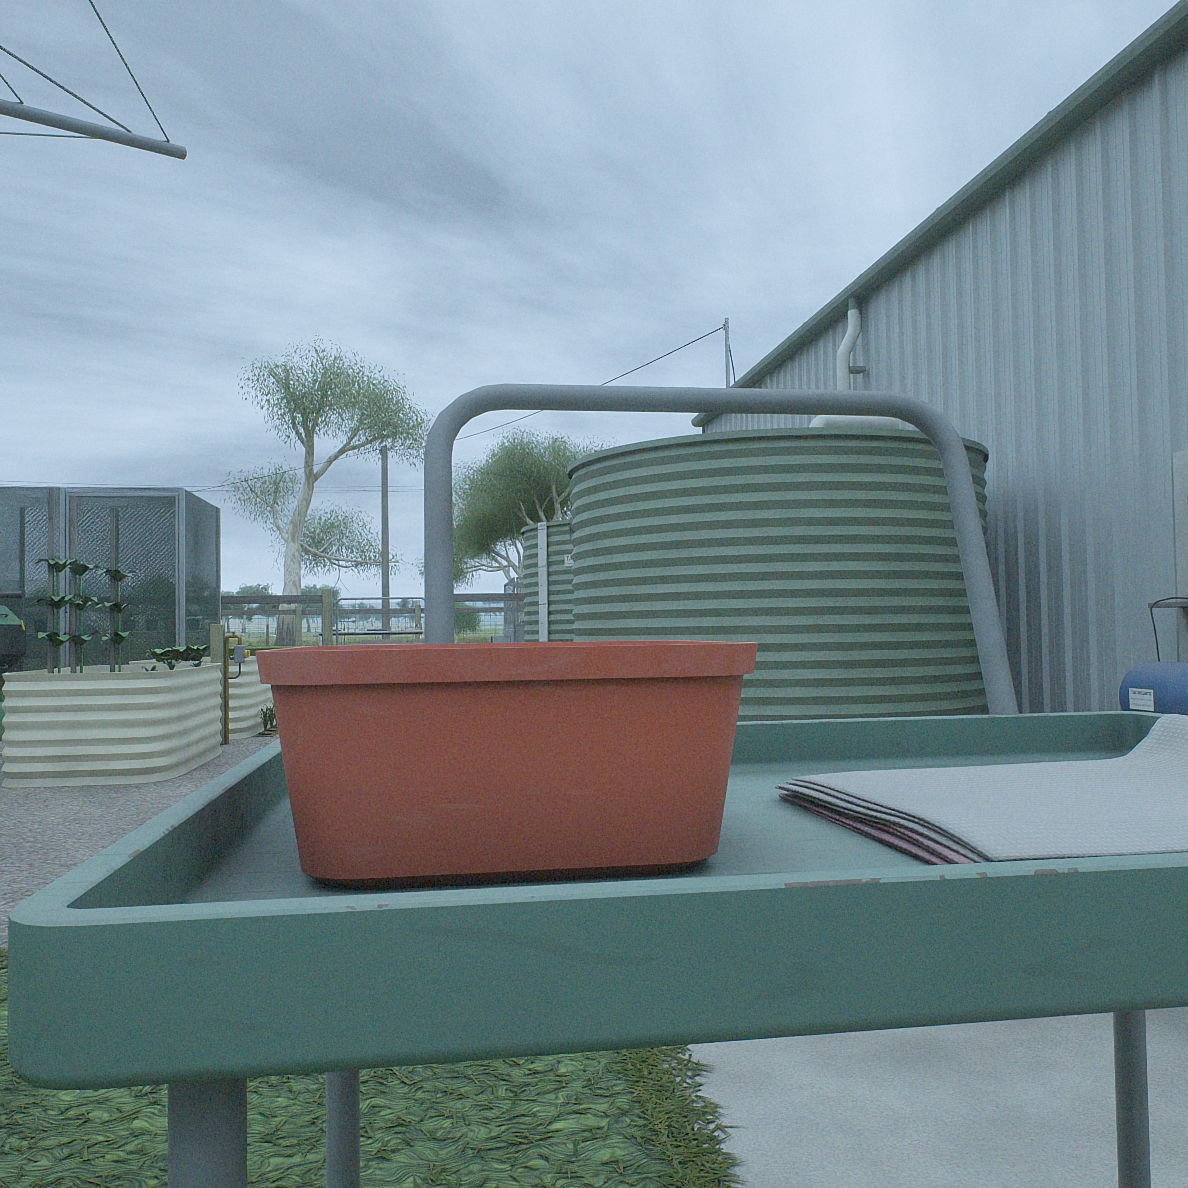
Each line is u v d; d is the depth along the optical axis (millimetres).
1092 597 4729
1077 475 4848
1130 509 4477
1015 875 266
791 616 4334
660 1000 251
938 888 263
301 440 48911
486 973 245
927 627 4452
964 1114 1529
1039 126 4874
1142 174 4379
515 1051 247
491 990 245
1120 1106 696
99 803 4521
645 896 252
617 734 389
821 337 8090
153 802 4526
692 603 4458
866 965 259
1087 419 4755
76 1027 232
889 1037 1820
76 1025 232
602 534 4828
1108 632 4633
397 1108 1578
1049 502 5074
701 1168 1383
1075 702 4881
